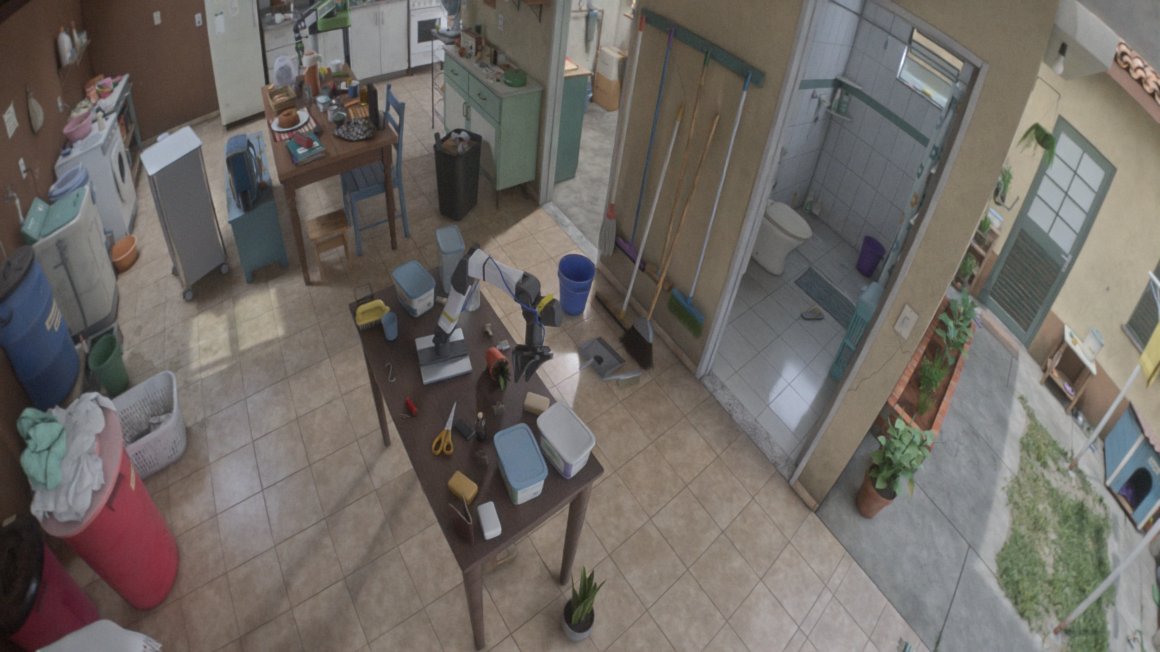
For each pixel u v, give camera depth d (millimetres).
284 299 2981
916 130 3831
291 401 2493
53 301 1612
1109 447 3205
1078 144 3241
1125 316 3074
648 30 2668
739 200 2511
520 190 4287
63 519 1022
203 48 4125
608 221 3307
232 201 2831
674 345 3243
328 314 2971
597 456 2654
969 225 1554
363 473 2323
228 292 2919
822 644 2092
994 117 1352
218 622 1643
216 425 2266
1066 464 3155
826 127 4582
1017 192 3992
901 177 4097
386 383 1732
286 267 3183
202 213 2683
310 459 2299
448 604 2002
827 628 2149
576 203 4289
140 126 3913
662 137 2834
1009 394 3671
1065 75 2315
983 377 3757
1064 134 3366
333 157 2746
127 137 3369
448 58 4013
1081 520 2719
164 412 2134
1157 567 2353
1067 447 3317
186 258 2669
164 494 1914
